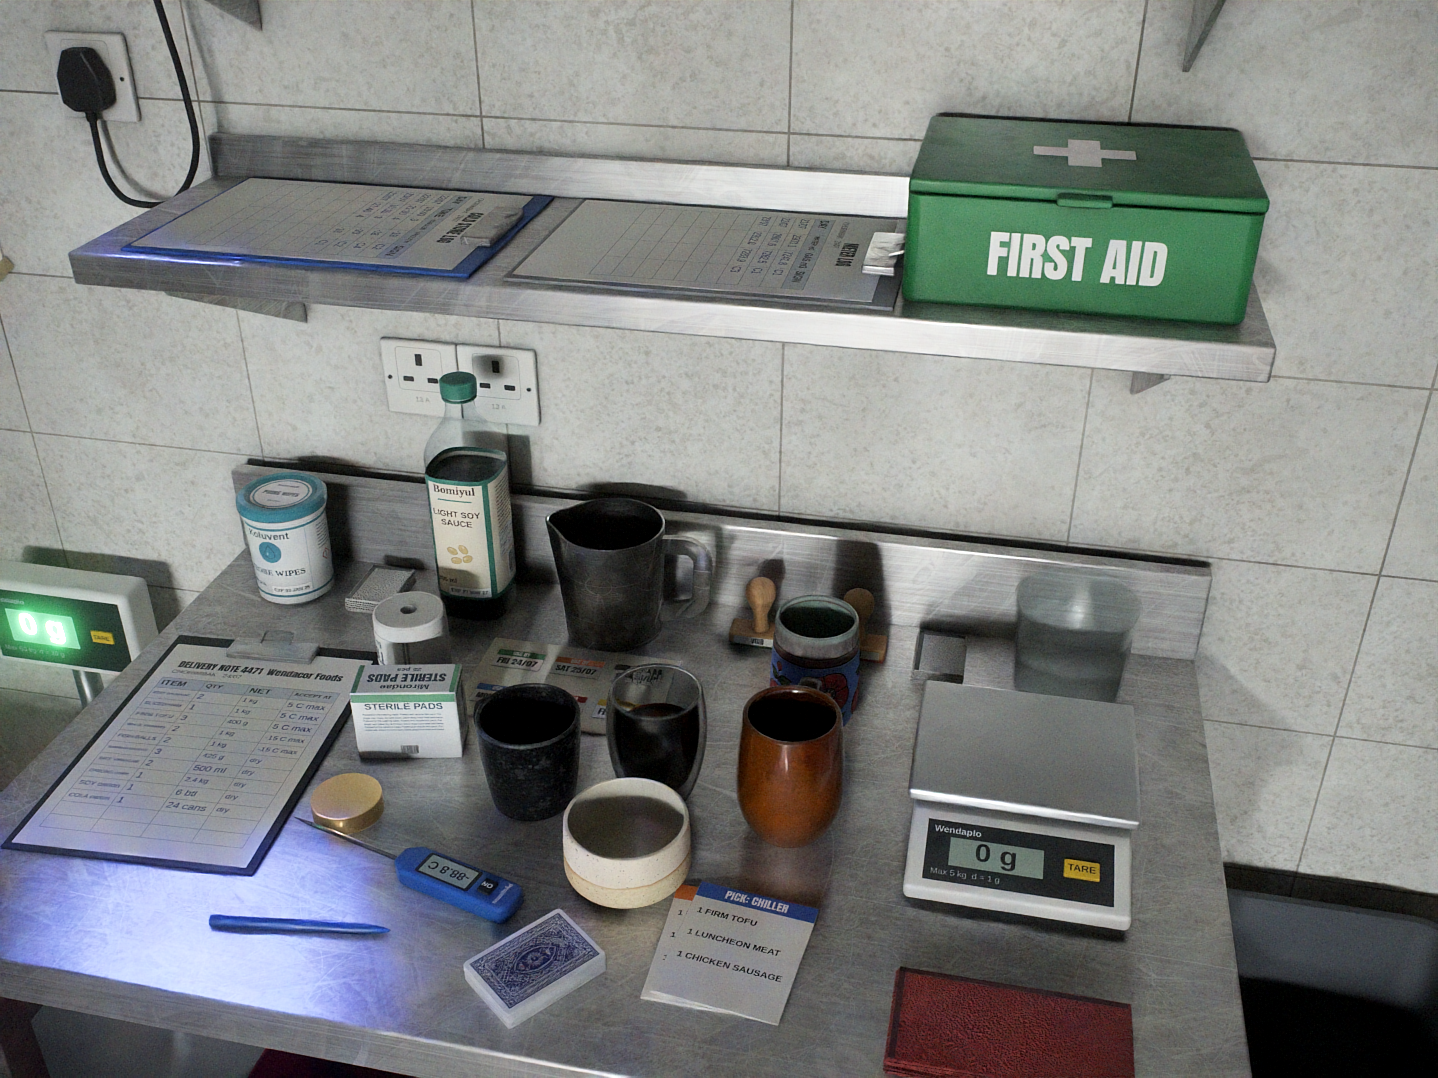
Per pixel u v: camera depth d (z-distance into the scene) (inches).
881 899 44.45
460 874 44.40
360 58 52.63
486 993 40.56
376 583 59.61
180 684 54.18
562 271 45.33
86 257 47.49
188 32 53.61
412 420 60.09
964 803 45.61
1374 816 59.35
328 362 59.57
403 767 50.11
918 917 43.77
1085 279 41.63
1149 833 47.08
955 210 41.46
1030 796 45.47
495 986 40.59
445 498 55.31
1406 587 53.93
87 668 66.25
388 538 61.52
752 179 51.07
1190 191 40.08
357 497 60.79
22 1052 48.03
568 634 57.43
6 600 65.18
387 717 49.56
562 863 45.87
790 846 46.12
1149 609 55.05
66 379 63.05
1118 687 54.23
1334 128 46.48
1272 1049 63.18
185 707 52.91
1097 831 44.94
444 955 42.44
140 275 47.37
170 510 65.49
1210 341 40.61
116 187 56.08
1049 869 44.01
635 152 52.10
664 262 46.08
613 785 45.98
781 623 49.04
